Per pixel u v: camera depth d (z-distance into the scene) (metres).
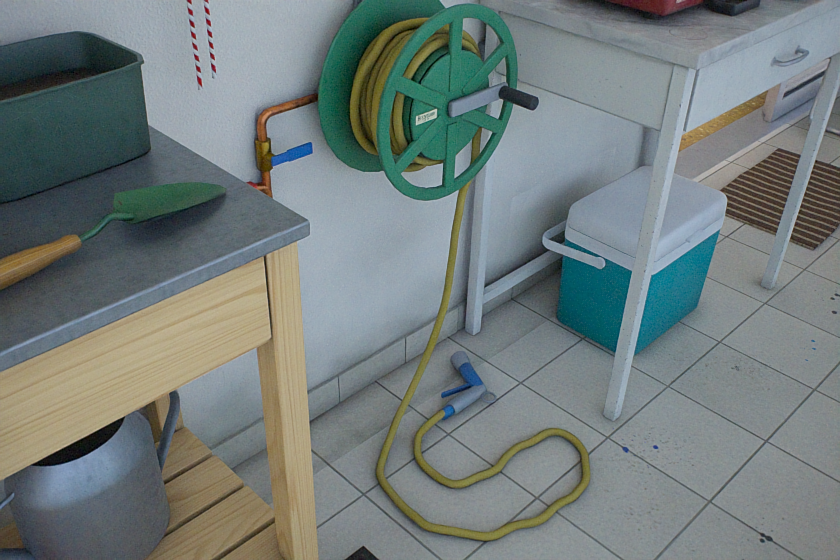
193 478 1.401
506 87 1.500
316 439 1.815
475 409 1.907
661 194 1.558
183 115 1.309
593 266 2.024
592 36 1.520
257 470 1.737
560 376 2.011
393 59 1.376
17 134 0.919
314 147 1.536
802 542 1.621
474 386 1.927
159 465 1.288
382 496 1.688
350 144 1.522
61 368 0.804
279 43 1.382
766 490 1.729
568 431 1.857
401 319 1.963
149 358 0.877
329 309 1.761
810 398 1.970
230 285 0.916
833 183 2.891
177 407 1.306
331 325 1.788
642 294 1.692
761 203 2.756
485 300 2.112
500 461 1.754
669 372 2.035
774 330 2.187
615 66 1.527
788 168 2.979
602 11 1.569
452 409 1.870
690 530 1.638
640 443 1.832
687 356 2.088
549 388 1.974
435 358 2.055
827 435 1.868
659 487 1.728
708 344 2.130
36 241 0.884
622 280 1.975
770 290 2.342
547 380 1.998
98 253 0.868
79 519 1.138
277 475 1.166
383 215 1.757
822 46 1.820
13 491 1.117
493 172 1.892
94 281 0.826
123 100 0.999
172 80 1.270
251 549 1.286
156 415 1.455
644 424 1.882
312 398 1.832
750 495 1.717
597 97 1.582
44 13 1.094
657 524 1.648
